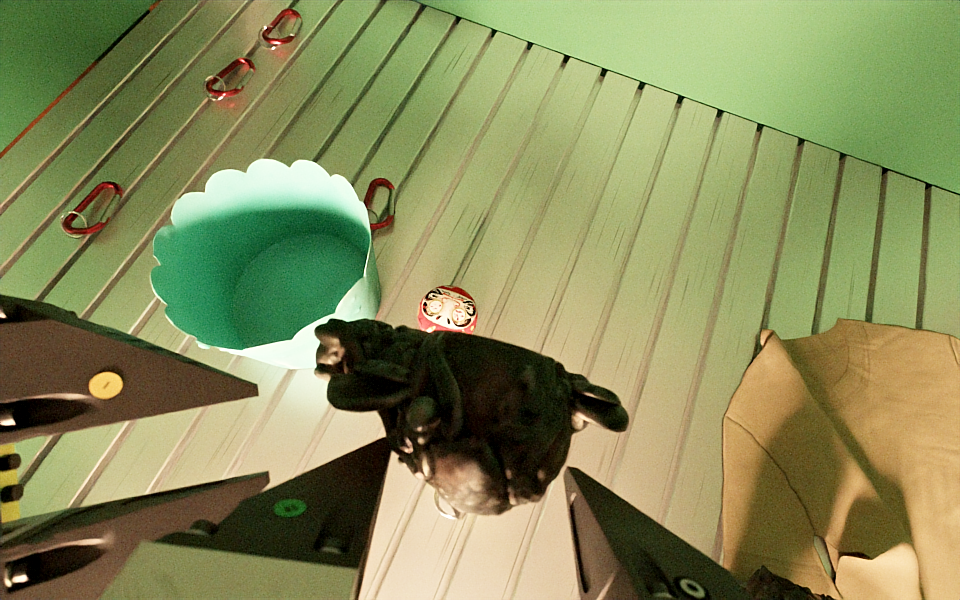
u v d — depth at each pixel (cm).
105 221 51.8
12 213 52.6
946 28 46.1
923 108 53.2
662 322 51.9
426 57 64.5
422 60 64.2
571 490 15.2
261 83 61.3
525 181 57.8
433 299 46.9
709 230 56.5
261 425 46.8
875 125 57.1
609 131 61.3
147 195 54.4
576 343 50.4
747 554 43.5
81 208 52.1
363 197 55.7
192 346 48.2
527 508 44.2
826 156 61.6
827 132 60.4
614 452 46.6
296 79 61.8
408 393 12.9
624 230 55.9
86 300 49.4
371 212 55.0
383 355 14.6
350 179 56.7
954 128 53.8
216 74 59.8
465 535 44.1
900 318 53.5
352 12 66.9
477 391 12.1
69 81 59.3
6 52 52.2
